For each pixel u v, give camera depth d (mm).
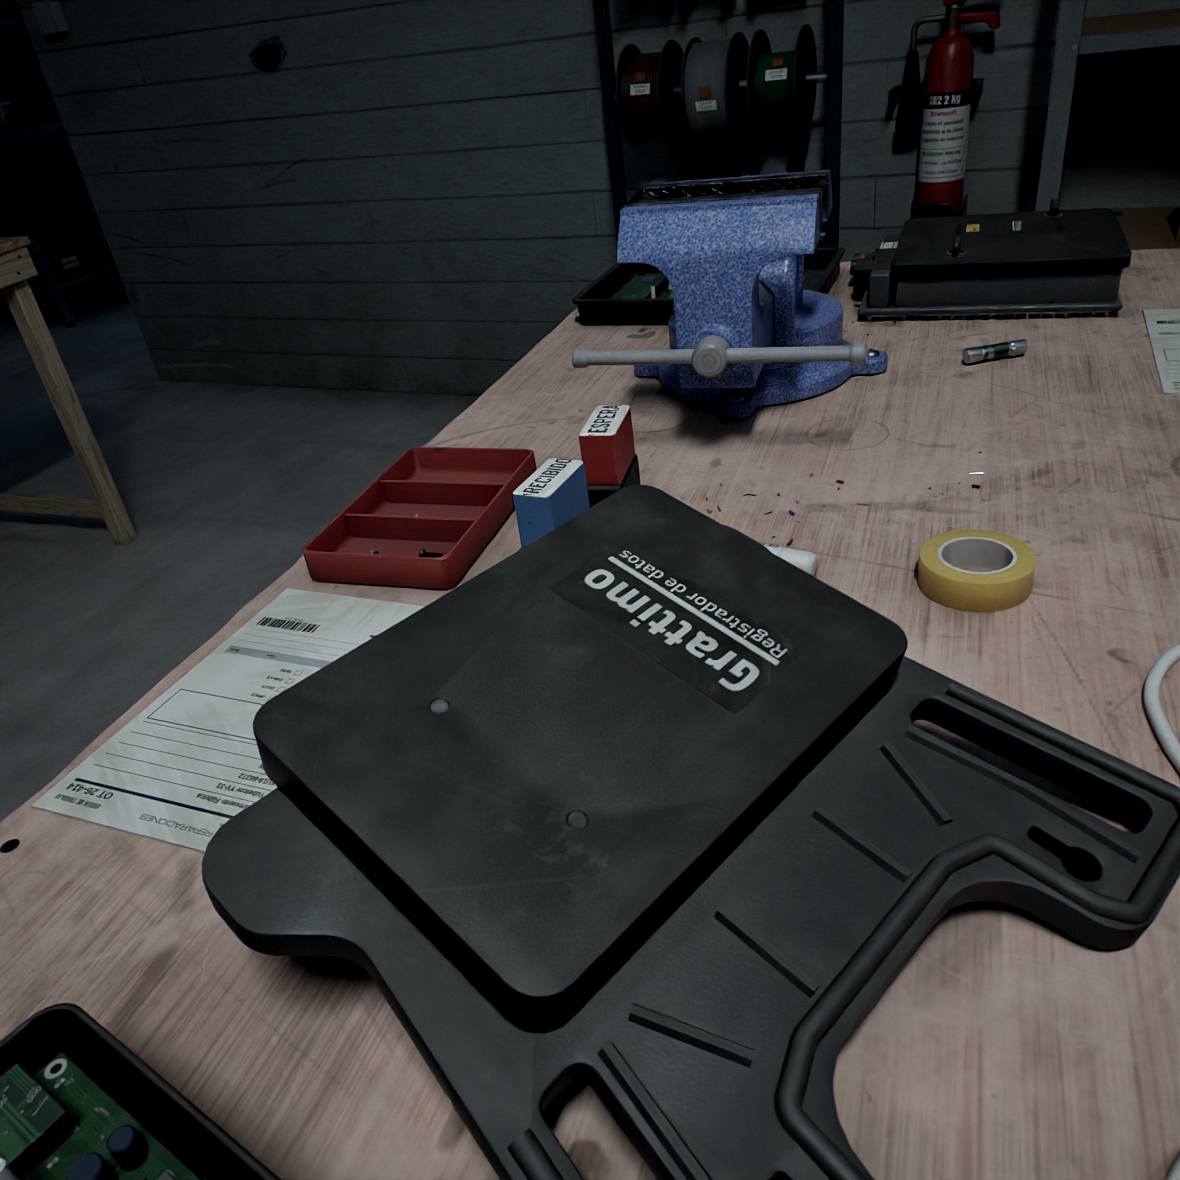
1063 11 1790
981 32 2214
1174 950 350
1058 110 1872
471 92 2764
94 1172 276
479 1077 291
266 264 3387
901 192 2455
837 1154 277
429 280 3154
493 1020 303
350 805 329
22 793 1796
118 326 4769
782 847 357
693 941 327
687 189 746
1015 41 2198
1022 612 532
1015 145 2304
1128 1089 311
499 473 761
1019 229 957
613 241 2830
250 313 3536
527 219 2902
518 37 2632
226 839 346
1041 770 406
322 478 2876
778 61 2205
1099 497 628
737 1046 299
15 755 1897
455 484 712
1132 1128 301
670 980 316
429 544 675
